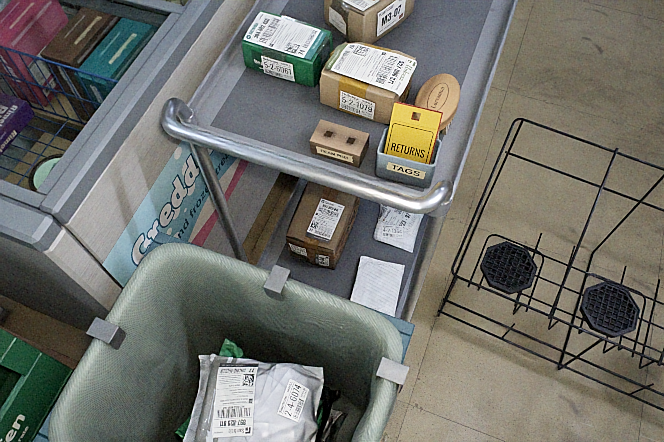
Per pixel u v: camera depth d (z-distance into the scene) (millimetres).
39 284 1107
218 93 911
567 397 1478
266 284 833
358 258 1527
